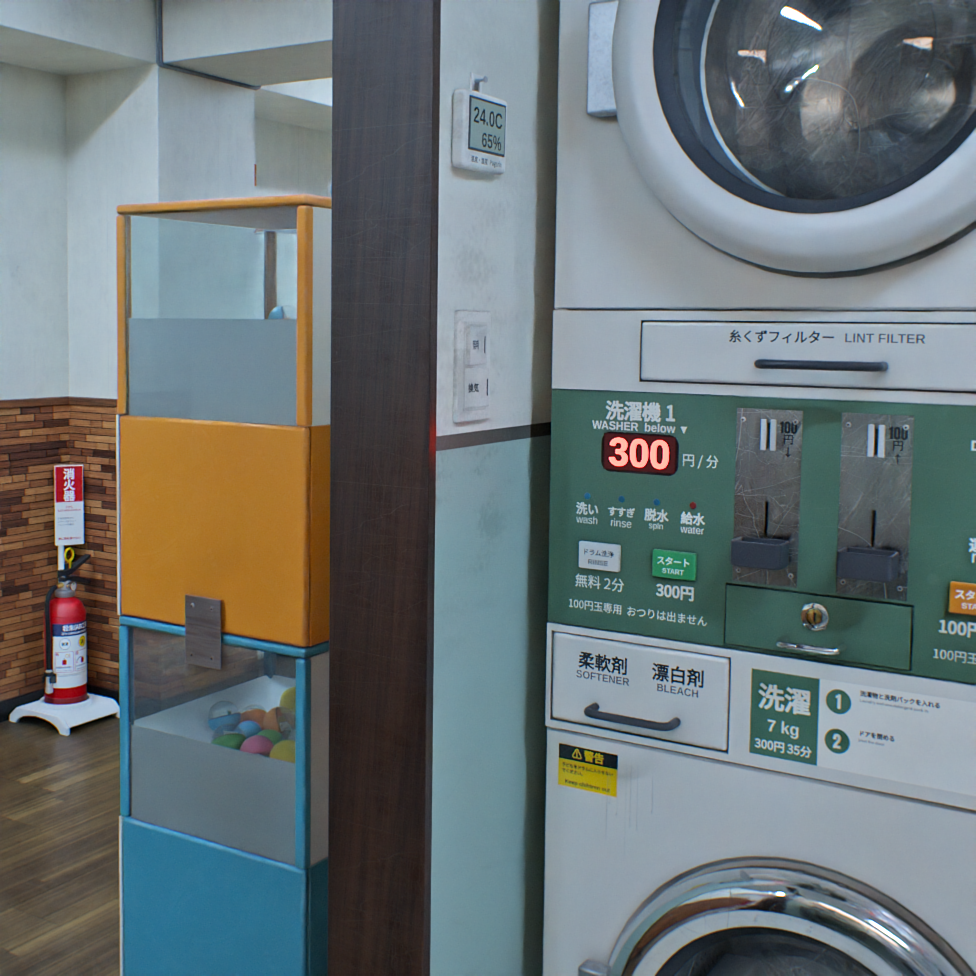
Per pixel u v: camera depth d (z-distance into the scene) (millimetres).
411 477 1356
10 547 4026
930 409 1270
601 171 1444
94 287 4116
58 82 4106
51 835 3146
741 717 1390
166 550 1698
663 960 1412
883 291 1288
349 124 1373
